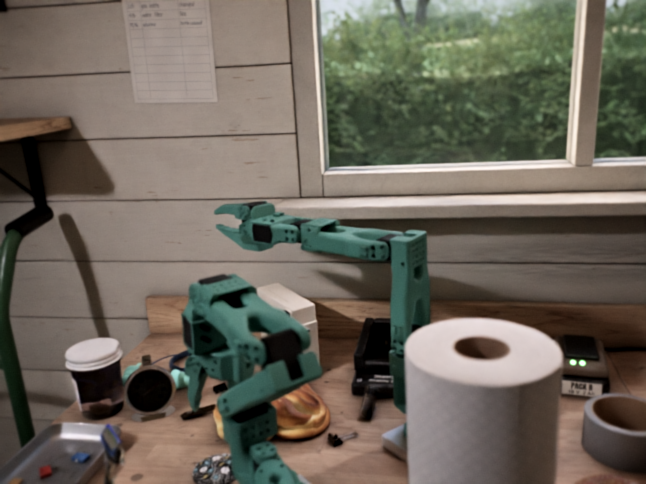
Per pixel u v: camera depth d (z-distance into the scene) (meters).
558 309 1.005
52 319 1.227
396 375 0.762
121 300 1.184
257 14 0.977
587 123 0.936
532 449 0.476
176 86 1.036
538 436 0.475
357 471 0.738
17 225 1.024
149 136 1.073
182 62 1.022
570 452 0.752
